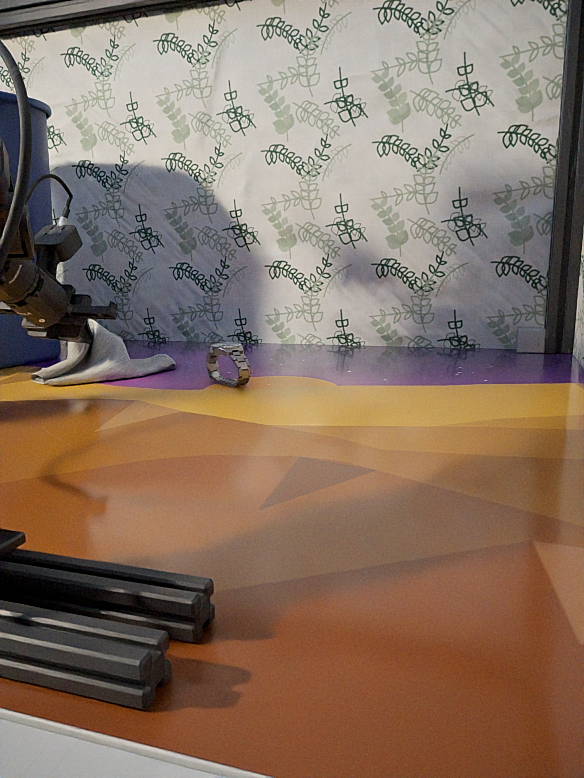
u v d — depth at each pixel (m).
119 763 0.195
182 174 1.063
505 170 0.906
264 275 1.060
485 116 0.898
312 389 0.709
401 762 0.189
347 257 1.008
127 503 0.393
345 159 0.973
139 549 0.331
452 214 0.943
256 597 0.282
